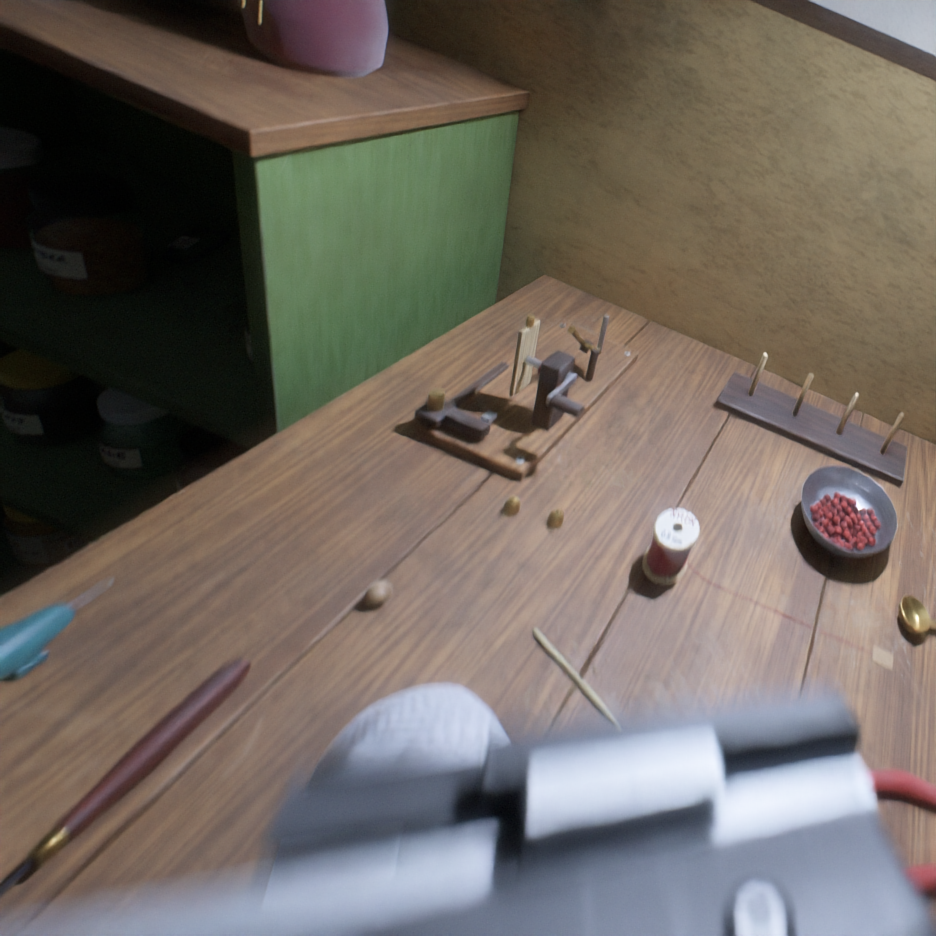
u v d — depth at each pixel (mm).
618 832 67
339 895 56
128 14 459
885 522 569
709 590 465
